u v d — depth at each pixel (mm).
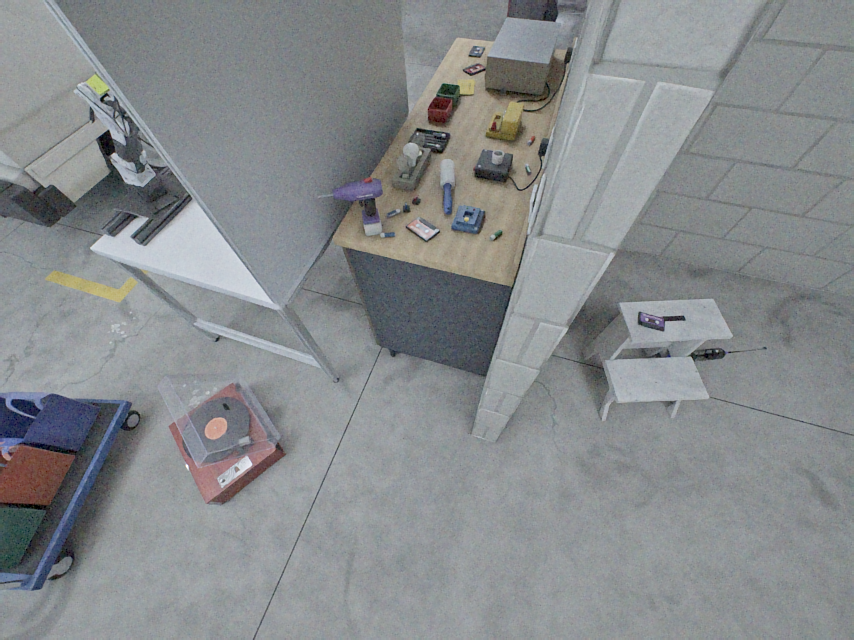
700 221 1947
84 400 1669
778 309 2012
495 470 1620
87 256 2357
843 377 1800
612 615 1349
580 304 632
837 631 1309
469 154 1359
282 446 1699
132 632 1361
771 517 1498
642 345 1689
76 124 2042
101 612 1394
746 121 1505
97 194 2676
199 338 2015
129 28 579
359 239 1149
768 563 1418
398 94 1569
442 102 1489
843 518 1489
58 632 1367
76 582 1446
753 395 1765
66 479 1489
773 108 1442
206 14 689
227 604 1397
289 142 1003
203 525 1538
